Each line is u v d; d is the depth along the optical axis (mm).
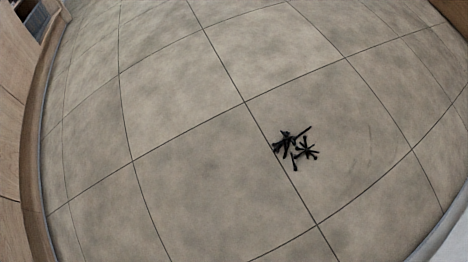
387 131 473
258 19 619
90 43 627
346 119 484
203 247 370
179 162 440
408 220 385
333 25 617
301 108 493
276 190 421
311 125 477
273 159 446
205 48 568
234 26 605
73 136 456
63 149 437
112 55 580
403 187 417
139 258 345
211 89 512
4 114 203
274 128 473
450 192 402
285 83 520
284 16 627
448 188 407
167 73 535
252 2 661
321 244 376
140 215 387
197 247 369
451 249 191
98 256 327
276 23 611
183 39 587
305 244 377
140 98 504
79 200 382
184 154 447
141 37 605
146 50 576
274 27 603
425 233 366
